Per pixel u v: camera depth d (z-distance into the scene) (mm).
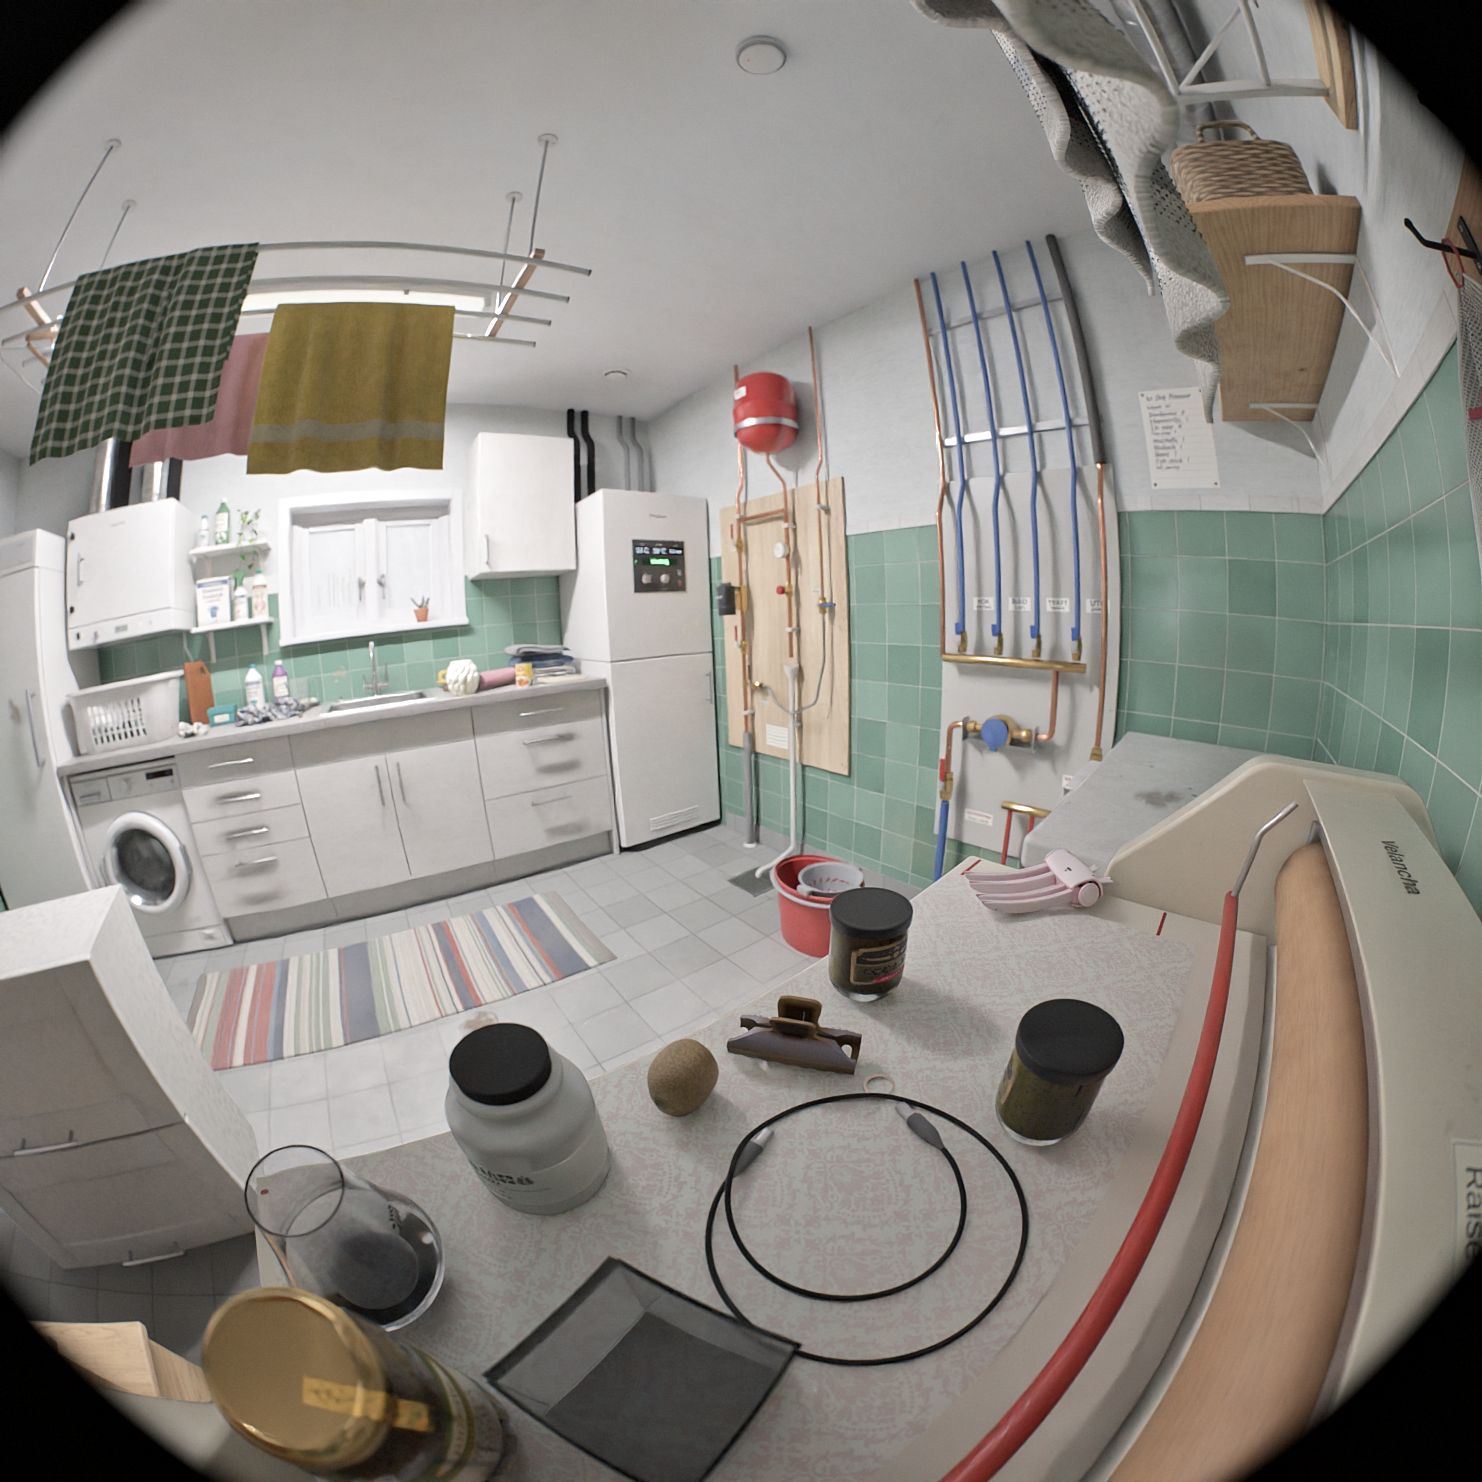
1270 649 876
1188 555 1029
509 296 892
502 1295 130
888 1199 194
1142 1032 264
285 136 382
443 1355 86
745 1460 53
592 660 2615
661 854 2612
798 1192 207
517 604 2698
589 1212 192
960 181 873
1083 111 142
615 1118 264
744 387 1898
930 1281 138
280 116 315
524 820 2281
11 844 656
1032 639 1377
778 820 2578
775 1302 139
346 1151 763
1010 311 1214
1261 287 327
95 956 365
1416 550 243
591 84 566
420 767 1964
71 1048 257
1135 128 63
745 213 1127
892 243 1236
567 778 2396
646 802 2632
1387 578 351
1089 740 1344
